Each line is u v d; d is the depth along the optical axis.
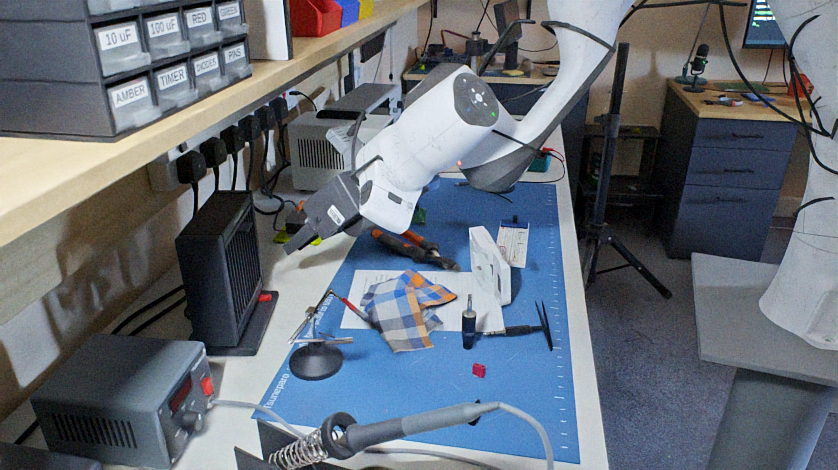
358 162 0.737
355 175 0.728
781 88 2.885
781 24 0.781
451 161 0.689
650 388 2.049
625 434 1.859
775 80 3.027
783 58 2.687
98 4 0.465
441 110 0.647
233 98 0.594
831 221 0.844
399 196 0.720
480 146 0.743
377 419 0.691
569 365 0.777
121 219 0.850
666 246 2.886
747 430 1.021
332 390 0.736
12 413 0.704
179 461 0.638
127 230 0.866
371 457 0.643
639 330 2.355
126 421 0.592
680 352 2.227
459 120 0.644
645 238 3.080
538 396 0.724
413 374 0.763
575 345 0.819
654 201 3.002
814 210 0.863
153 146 0.470
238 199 0.818
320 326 0.859
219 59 0.595
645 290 2.623
